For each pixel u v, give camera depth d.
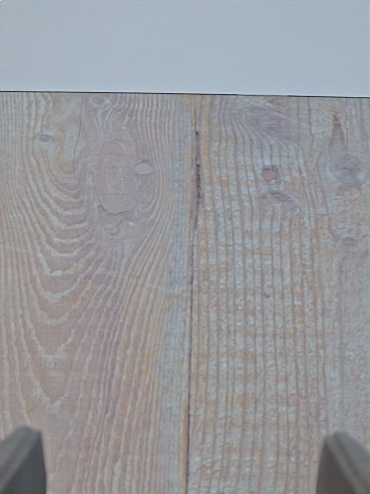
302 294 0.665
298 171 0.735
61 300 0.660
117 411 0.609
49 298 0.661
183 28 0.749
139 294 0.664
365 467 0.124
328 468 0.136
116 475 0.582
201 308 0.657
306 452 0.592
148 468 0.585
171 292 0.665
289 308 0.658
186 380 0.623
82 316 0.653
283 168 0.736
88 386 0.620
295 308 0.658
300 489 0.577
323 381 0.623
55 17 0.745
